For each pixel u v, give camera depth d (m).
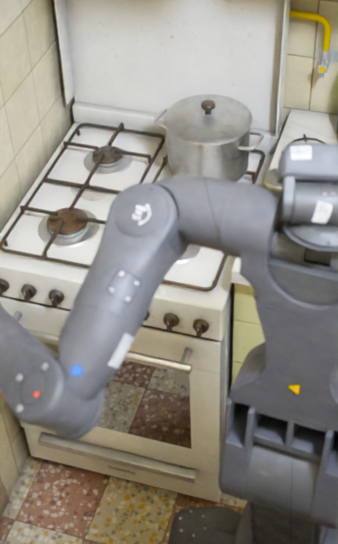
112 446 2.272
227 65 2.089
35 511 2.377
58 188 2.112
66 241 1.966
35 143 2.154
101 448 2.289
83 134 2.274
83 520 2.354
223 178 2.016
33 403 1.083
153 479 2.343
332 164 1.090
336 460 1.311
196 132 1.957
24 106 2.055
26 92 2.051
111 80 2.214
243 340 1.935
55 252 1.946
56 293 1.910
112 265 1.118
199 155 1.967
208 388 1.987
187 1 2.012
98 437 2.263
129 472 2.355
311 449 1.313
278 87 2.087
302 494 1.333
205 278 1.875
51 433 2.317
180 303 1.829
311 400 1.248
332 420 1.255
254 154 2.194
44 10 2.064
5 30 1.896
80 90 2.262
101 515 2.364
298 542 1.579
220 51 2.070
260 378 1.260
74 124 2.308
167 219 1.141
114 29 2.115
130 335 1.114
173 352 1.936
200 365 1.939
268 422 1.355
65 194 2.095
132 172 2.151
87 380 1.093
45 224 2.010
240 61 2.072
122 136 2.263
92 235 1.980
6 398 1.122
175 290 1.851
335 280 1.123
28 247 1.960
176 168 2.034
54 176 2.147
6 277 1.939
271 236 1.136
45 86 2.149
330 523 1.343
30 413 1.078
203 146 1.948
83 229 1.980
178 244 1.189
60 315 1.965
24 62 2.011
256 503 1.395
